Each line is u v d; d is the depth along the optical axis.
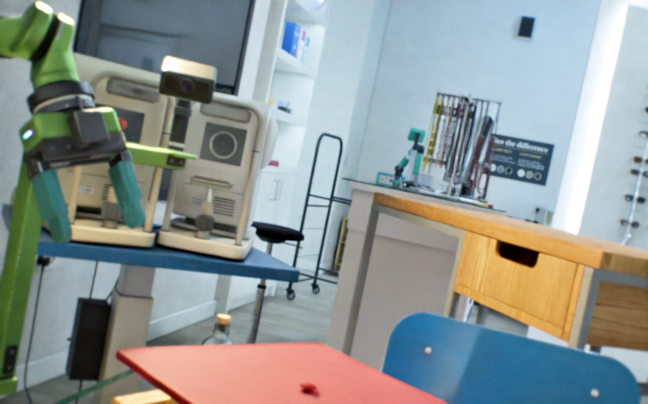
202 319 4.265
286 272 2.100
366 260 2.300
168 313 3.825
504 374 1.209
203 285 4.212
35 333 2.719
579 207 4.954
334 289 6.240
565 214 4.976
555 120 7.138
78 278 2.924
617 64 4.802
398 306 2.848
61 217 0.740
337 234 7.369
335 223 7.179
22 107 2.390
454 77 7.363
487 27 7.281
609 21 4.896
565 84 7.112
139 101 1.967
